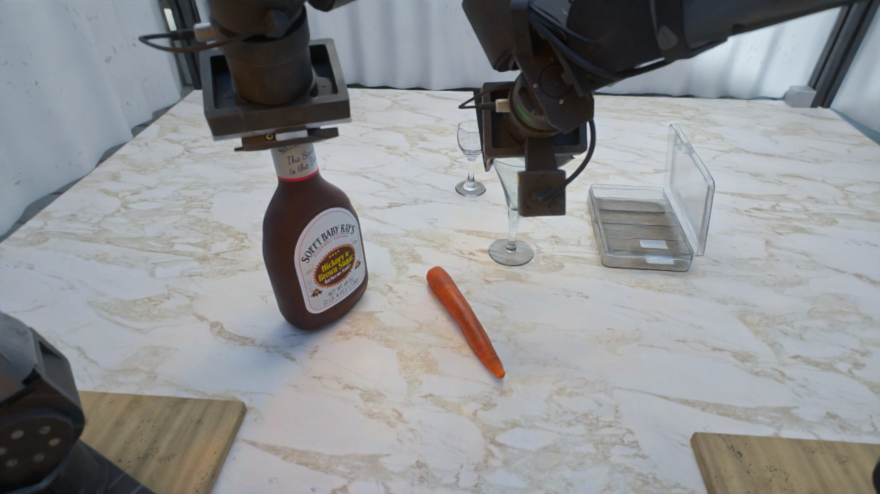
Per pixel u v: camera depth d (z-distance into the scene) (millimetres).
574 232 725
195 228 732
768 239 712
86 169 853
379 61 1153
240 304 608
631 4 318
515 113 442
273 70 334
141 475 425
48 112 779
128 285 635
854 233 724
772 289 630
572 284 637
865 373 528
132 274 652
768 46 1052
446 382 519
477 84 1170
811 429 476
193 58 1125
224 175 853
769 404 498
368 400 501
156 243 704
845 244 703
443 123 1019
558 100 390
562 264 668
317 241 515
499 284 637
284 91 351
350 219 548
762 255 684
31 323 583
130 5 964
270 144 376
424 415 488
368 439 468
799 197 800
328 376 524
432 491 430
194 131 989
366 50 1129
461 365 536
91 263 669
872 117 994
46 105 775
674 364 537
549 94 390
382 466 447
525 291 627
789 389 512
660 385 516
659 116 1047
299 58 342
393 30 1094
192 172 861
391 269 660
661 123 1020
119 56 945
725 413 490
